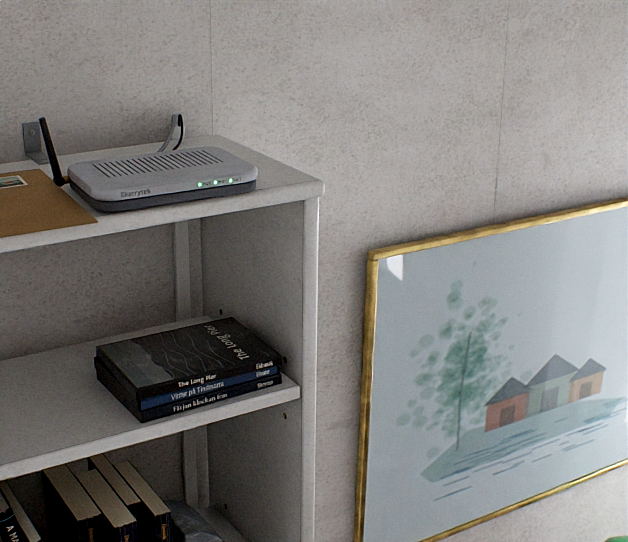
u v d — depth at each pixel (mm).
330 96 1497
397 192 1621
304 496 1330
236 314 1397
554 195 1813
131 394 1179
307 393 1277
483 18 1602
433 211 1673
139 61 1323
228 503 1545
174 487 1572
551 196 1810
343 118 1522
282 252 1252
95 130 1322
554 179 1800
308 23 1438
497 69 1650
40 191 1127
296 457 1322
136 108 1342
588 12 1718
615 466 2150
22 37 1232
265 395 1249
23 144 1276
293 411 1305
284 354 1298
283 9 1410
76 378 1282
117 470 1312
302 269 1218
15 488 1425
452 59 1595
